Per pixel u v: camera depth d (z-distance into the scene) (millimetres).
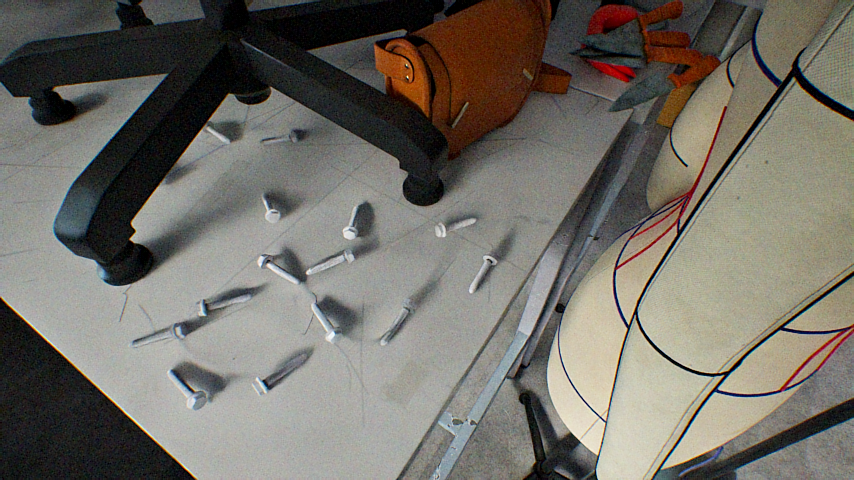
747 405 411
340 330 434
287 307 461
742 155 215
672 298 275
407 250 509
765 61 259
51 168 582
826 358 405
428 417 395
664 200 786
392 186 572
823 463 1310
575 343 516
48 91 607
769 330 252
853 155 173
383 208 548
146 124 462
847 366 1497
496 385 1121
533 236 524
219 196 556
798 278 216
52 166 585
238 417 392
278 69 532
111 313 453
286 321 451
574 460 1304
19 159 592
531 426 1305
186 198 553
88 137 622
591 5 895
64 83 590
